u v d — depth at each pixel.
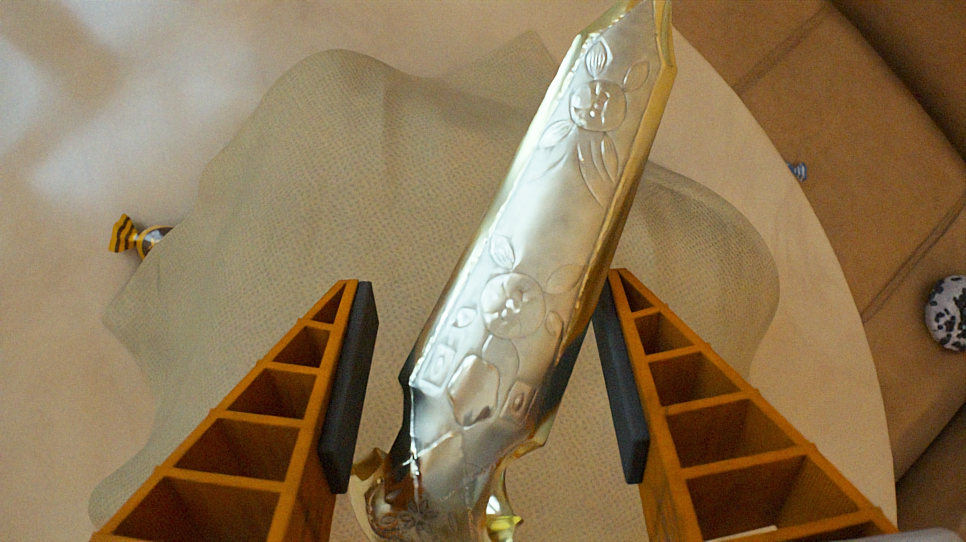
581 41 0.088
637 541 0.211
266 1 0.302
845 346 0.303
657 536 0.066
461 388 0.080
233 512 0.066
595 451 0.205
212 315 0.208
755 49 0.624
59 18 0.294
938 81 0.619
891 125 0.628
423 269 0.204
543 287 0.081
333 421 0.073
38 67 0.291
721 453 0.075
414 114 0.230
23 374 0.275
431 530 0.078
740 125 0.311
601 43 0.087
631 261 0.215
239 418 0.071
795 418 0.297
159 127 0.292
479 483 0.078
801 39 0.633
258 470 0.077
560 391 0.082
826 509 0.061
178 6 0.299
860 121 0.624
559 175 0.084
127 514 0.060
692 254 0.229
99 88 0.292
